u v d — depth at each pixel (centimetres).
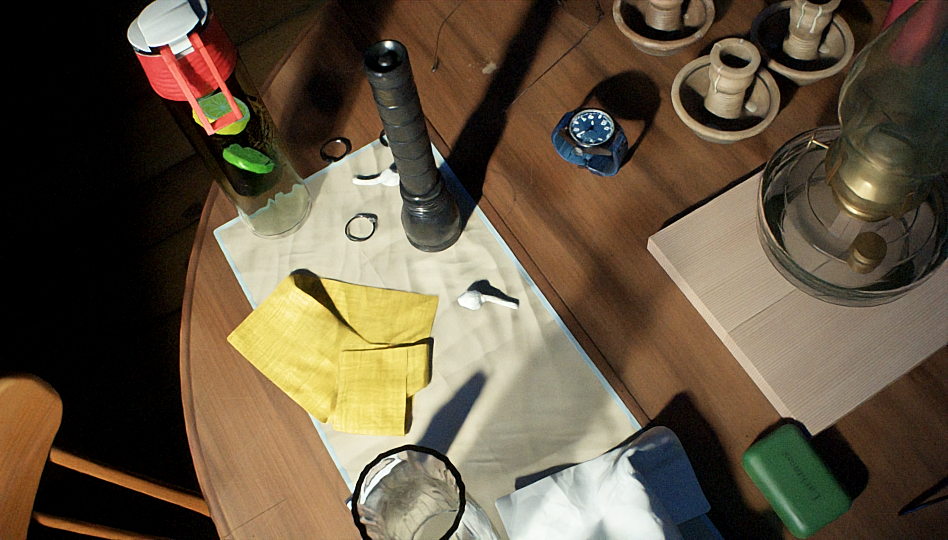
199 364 73.3
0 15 182.4
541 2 86.3
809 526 60.2
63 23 198.4
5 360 161.4
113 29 195.3
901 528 62.0
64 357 160.3
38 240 172.3
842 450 64.9
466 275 74.1
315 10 190.6
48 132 184.2
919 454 64.1
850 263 60.4
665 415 67.5
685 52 82.0
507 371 70.2
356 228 77.1
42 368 159.8
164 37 53.8
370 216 77.5
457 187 77.9
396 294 73.9
